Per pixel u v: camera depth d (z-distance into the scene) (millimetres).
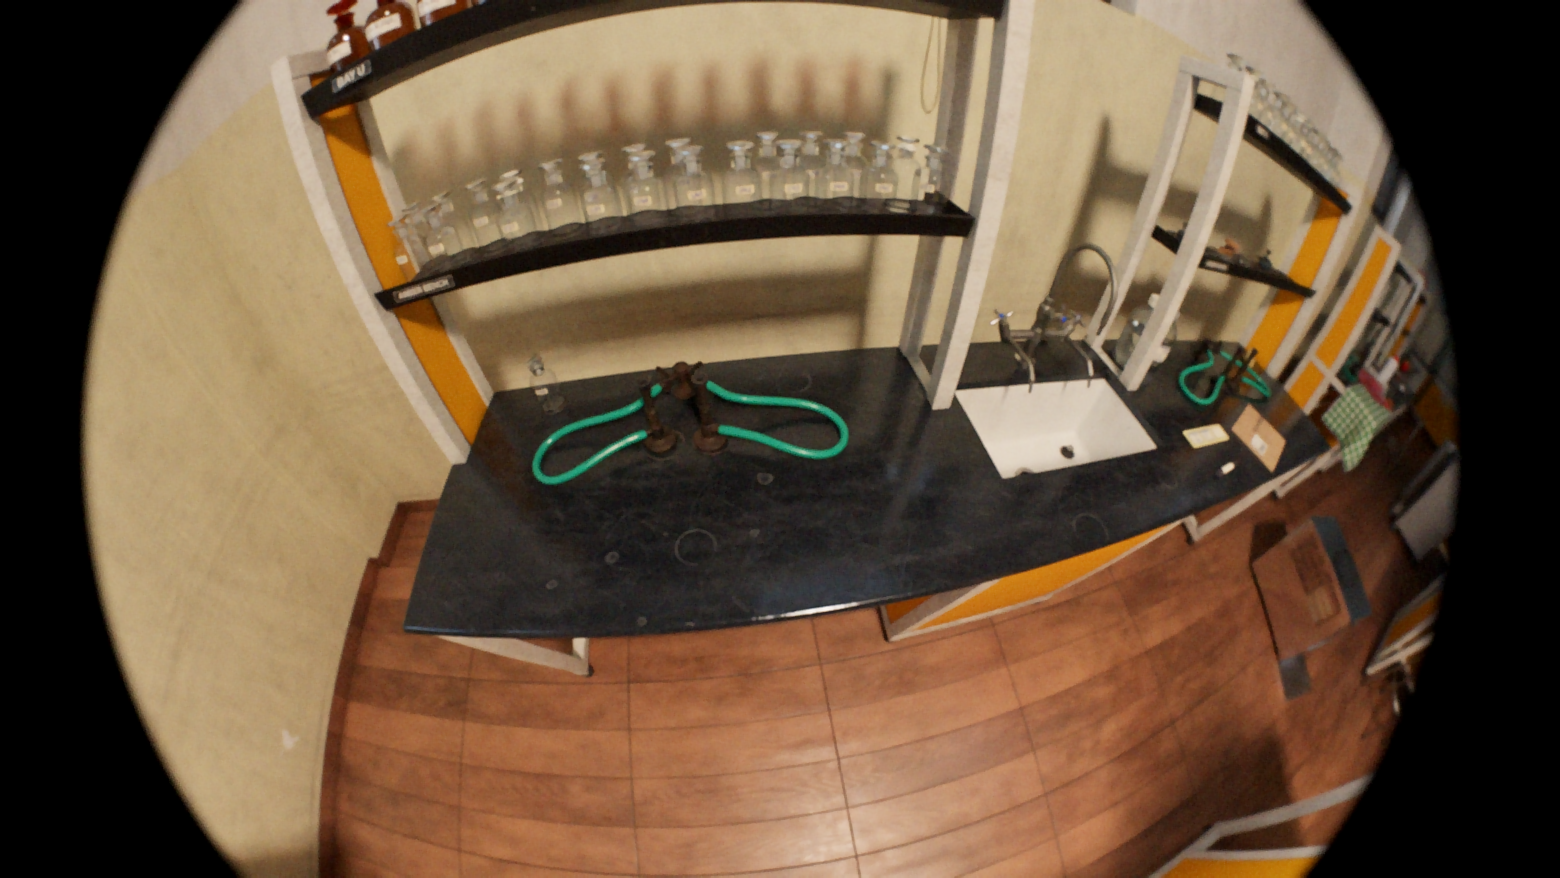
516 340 1092
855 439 768
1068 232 1036
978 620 1299
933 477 708
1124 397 854
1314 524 903
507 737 1034
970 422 792
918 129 819
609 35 596
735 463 736
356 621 1175
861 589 582
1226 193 883
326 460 1122
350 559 1224
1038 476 701
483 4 268
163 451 442
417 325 613
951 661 1215
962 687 1155
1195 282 1184
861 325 1232
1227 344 1047
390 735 955
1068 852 744
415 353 609
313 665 892
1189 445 737
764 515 667
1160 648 1126
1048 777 922
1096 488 677
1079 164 874
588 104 696
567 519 662
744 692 1182
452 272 499
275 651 744
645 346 1186
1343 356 954
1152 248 1074
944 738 1055
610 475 722
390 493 1478
